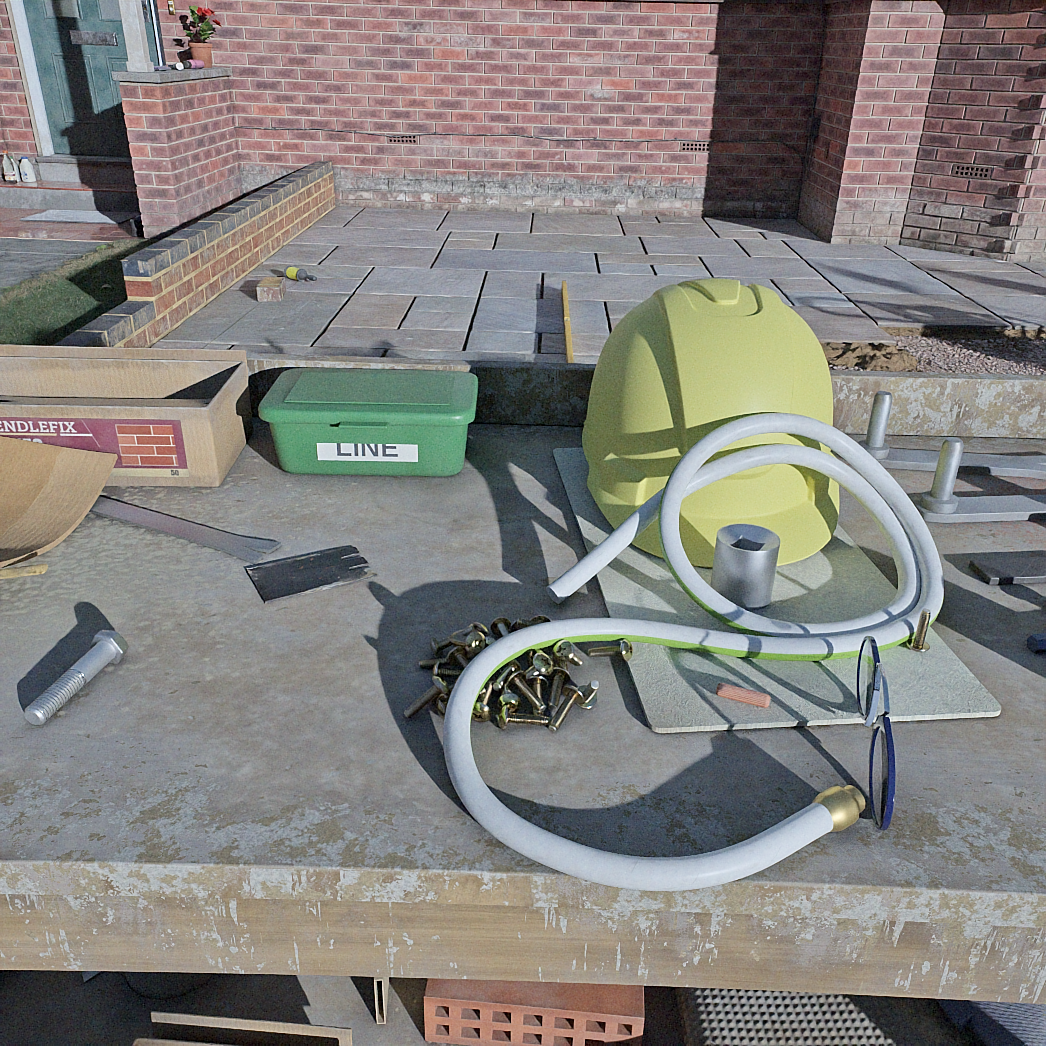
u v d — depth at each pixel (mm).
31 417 777
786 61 6420
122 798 481
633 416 727
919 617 598
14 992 1018
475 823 470
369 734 528
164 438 788
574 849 436
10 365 886
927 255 5735
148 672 575
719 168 6724
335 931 505
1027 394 936
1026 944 499
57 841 455
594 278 4998
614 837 464
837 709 551
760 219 6809
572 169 6743
